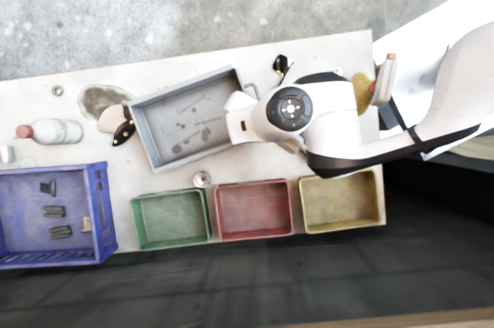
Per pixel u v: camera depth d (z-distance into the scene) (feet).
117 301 2.242
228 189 2.841
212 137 2.789
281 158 2.798
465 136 1.302
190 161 2.589
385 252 2.488
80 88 2.792
